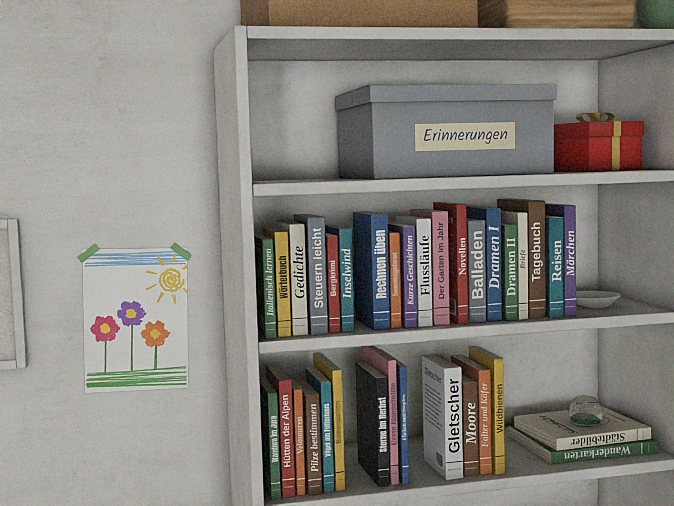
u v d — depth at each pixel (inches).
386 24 65.32
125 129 73.28
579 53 76.26
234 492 74.80
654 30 68.77
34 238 72.38
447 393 68.65
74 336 73.78
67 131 72.25
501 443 70.08
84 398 74.40
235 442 72.40
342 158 74.39
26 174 71.81
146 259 74.53
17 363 72.29
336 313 66.20
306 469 67.08
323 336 65.26
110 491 75.58
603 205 82.03
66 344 73.68
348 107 71.11
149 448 76.02
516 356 82.38
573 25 70.28
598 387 84.54
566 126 74.27
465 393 69.17
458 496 82.25
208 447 77.20
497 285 69.18
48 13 71.14
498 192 80.55
